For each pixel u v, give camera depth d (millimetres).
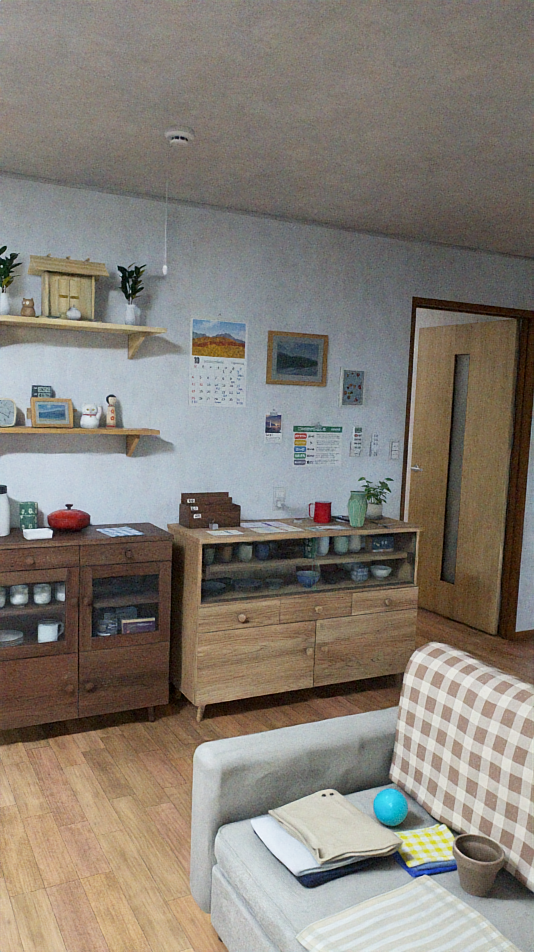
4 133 2733
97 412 3394
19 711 3152
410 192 3299
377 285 4128
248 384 3844
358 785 2191
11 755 3135
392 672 3945
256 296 3807
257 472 3928
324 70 2115
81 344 3439
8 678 3115
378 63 2059
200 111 2453
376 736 2205
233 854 1865
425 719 2074
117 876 2375
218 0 1763
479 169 2944
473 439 5118
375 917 1611
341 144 2717
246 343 3807
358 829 1837
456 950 1525
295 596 3641
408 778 2104
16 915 2181
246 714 3629
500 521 4925
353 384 4117
